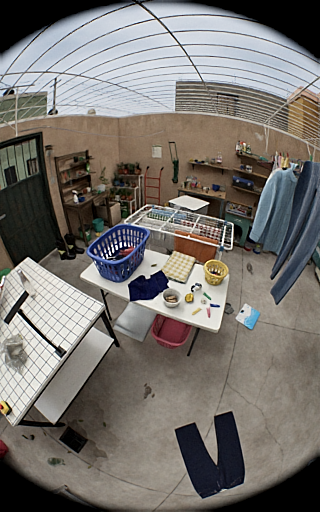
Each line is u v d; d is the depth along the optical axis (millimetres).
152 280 1182
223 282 1221
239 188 2574
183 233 1427
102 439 706
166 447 687
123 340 1561
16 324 825
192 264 1349
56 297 1070
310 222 632
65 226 2714
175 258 1401
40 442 461
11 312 433
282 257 988
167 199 3629
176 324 1724
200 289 1169
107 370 1285
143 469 477
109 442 692
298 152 1745
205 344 1524
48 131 1591
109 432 780
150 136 2862
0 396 371
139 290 1148
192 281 1232
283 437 462
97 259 1045
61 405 772
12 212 1703
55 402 777
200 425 850
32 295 1030
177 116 2391
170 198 3584
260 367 1224
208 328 928
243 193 2812
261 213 1199
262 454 395
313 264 2534
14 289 1074
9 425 434
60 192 2322
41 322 886
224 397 1046
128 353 1449
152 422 899
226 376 1219
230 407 951
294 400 777
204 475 369
